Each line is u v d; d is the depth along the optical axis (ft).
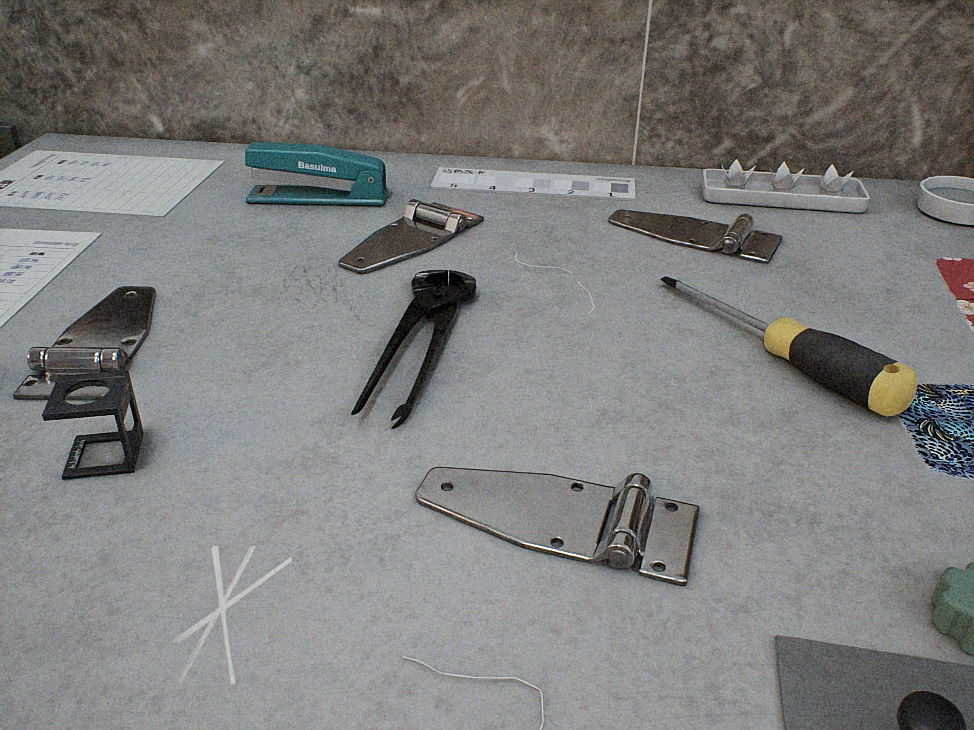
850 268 2.360
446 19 2.871
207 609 1.338
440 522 1.506
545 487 1.566
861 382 1.758
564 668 1.254
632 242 2.485
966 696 1.211
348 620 1.323
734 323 2.101
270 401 1.805
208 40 3.008
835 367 1.805
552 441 1.702
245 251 2.407
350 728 1.169
